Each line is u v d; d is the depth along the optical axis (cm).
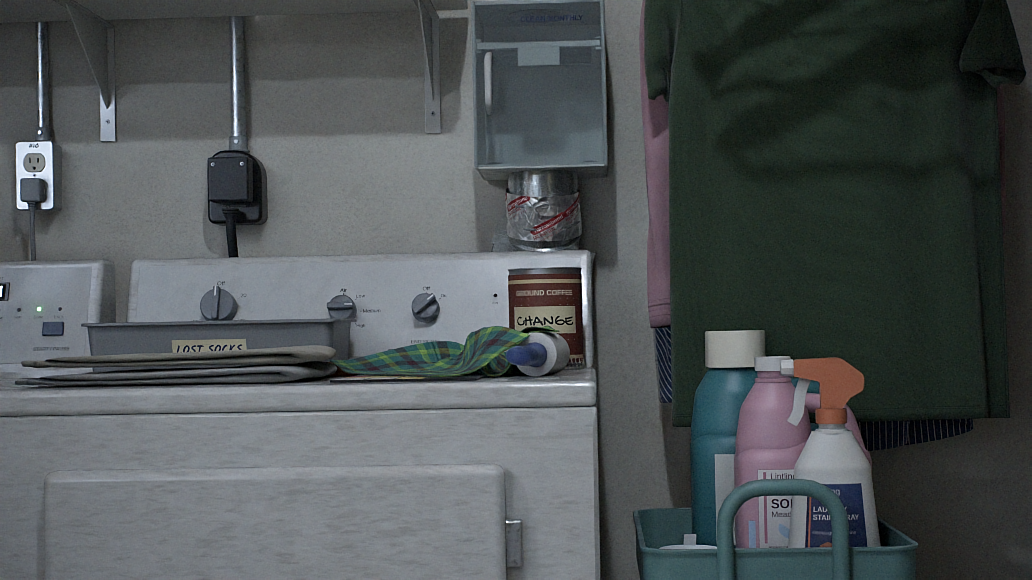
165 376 184.0
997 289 214.0
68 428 176.8
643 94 222.8
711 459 200.4
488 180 252.2
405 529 171.2
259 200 248.8
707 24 216.9
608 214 251.2
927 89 214.0
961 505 247.7
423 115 252.9
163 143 254.7
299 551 171.7
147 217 254.5
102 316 236.9
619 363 250.6
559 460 174.2
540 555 174.1
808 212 214.3
